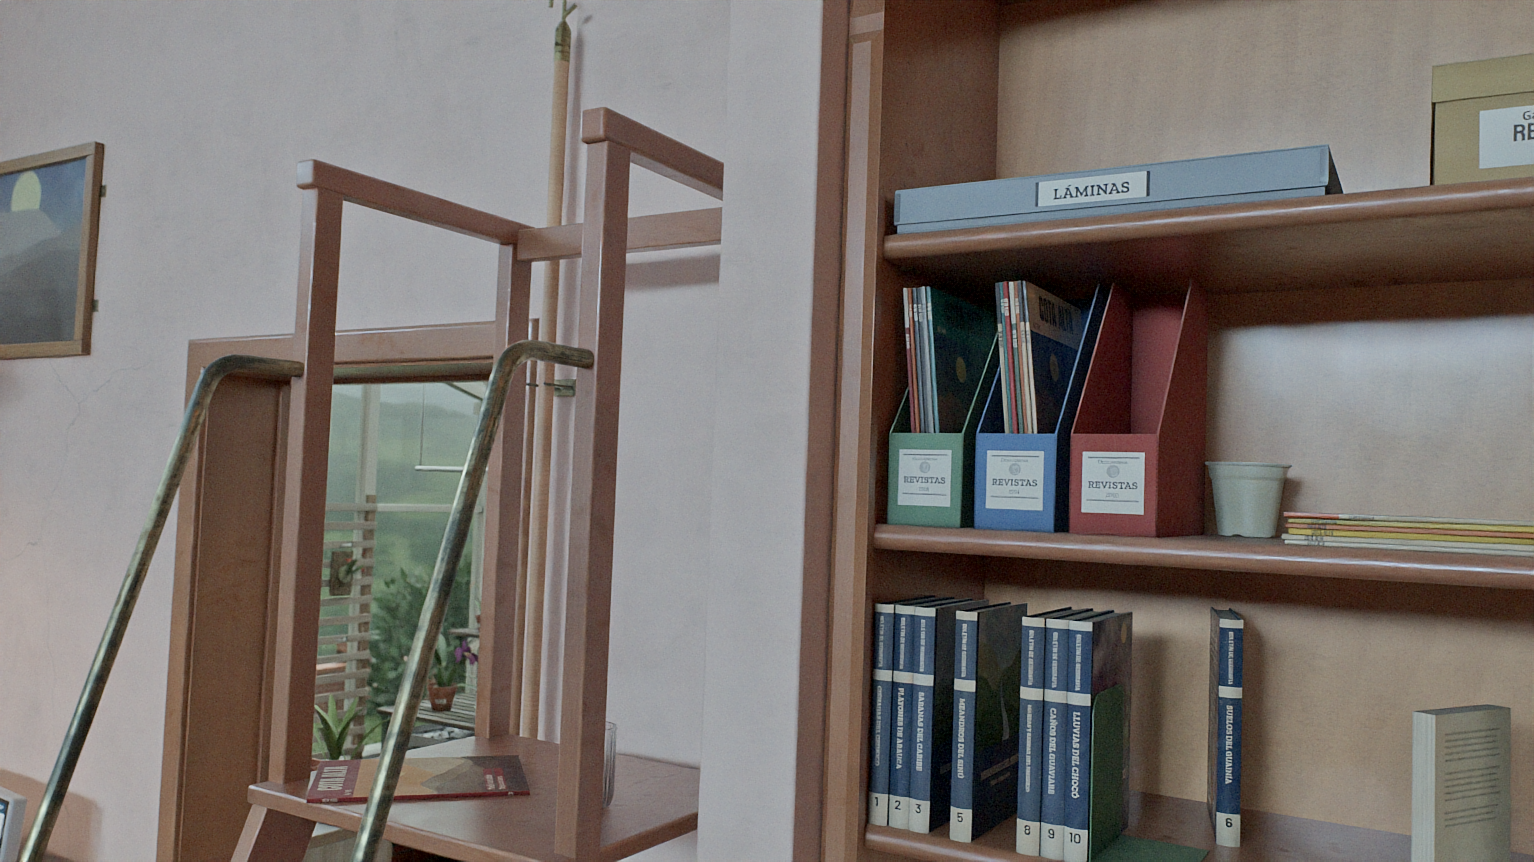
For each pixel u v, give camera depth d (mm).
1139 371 1420
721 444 1324
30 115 3068
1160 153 1528
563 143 2028
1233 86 1486
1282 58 1457
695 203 1925
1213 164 1155
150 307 2725
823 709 1303
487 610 1851
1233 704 1268
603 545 1297
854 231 1312
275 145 2518
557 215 2017
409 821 1372
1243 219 1124
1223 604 1453
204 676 2581
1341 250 1203
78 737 1301
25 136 3075
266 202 2522
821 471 1296
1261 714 1422
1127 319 1406
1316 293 1420
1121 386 1384
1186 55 1519
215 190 2621
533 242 1863
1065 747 1198
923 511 1299
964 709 1249
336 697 5197
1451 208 1037
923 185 1430
